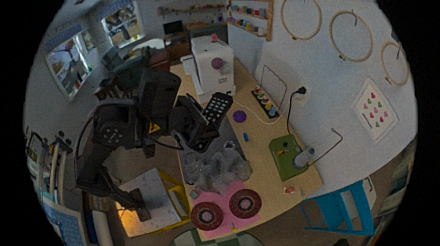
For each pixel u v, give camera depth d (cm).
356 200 25.2
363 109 19.9
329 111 36.3
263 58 69.3
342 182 31.0
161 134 23.2
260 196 43.8
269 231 82.6
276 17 42.3
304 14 27.7
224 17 237.1
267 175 48.8
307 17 27.4
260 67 76.5
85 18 81.8
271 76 68.7
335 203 52.4
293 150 47.0
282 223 85.4
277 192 43.8
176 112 24.7
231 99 39.4
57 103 68.0
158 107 18.2
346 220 28.8
